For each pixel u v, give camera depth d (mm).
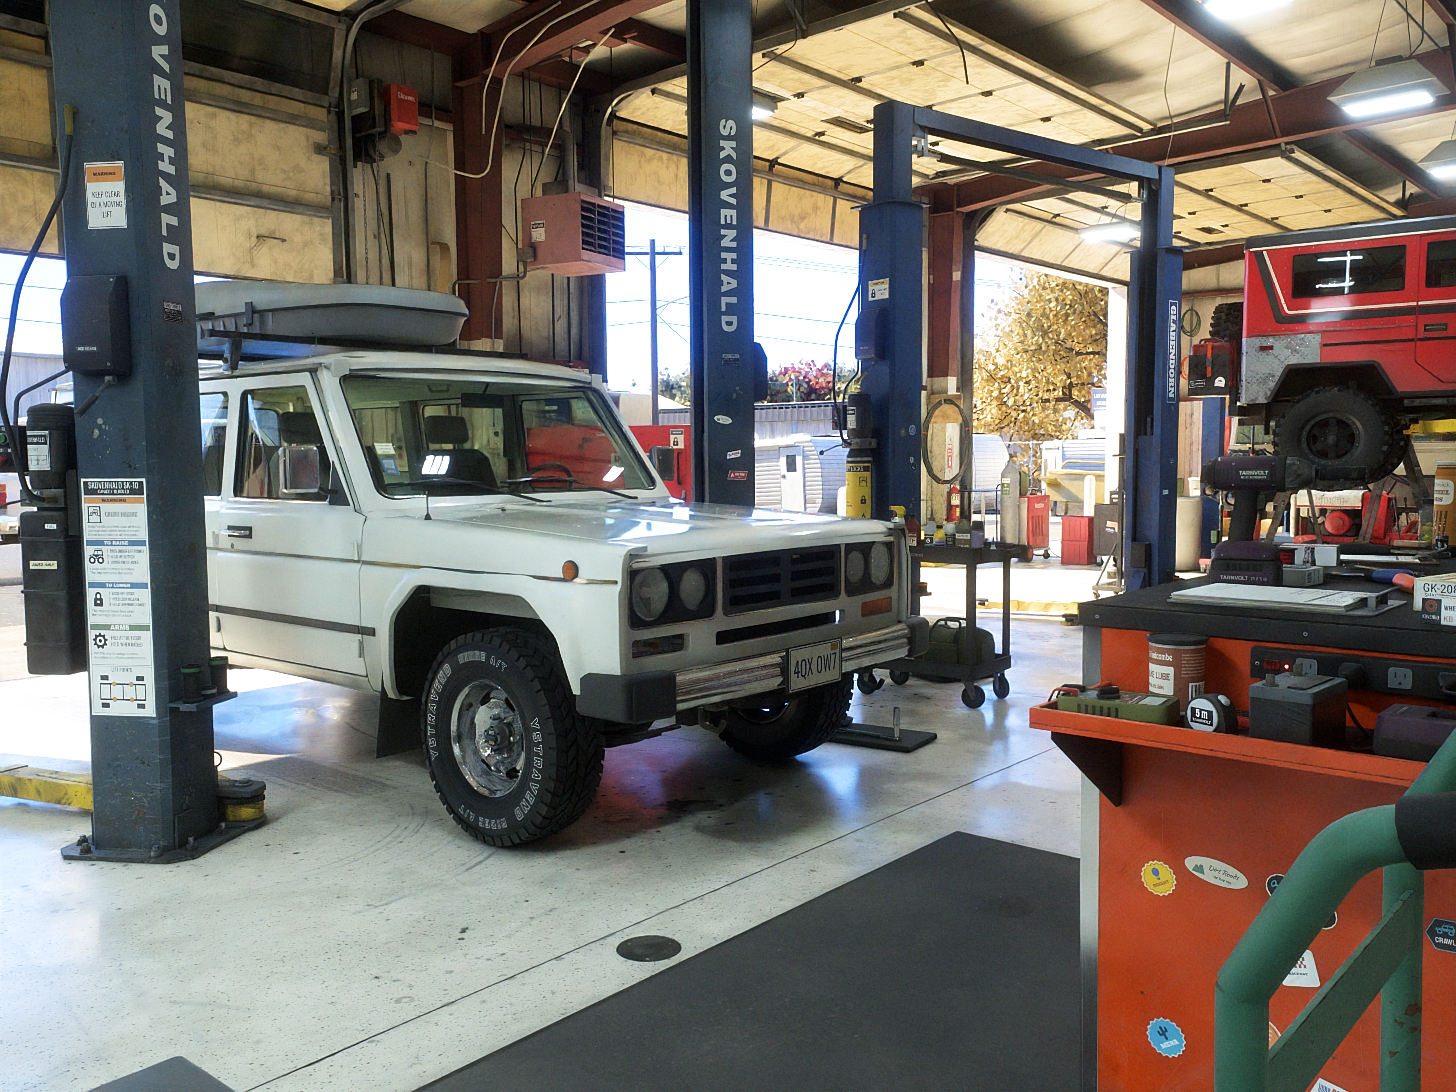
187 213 4238
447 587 4588
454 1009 2988
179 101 4199
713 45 6219
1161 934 2169
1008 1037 2813
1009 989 3060
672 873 3927
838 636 4634
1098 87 12195
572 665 3802
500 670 4097
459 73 9632
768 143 11967
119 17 3957
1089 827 2242
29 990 3146
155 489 4084
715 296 6315
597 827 4417
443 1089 2607
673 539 3994
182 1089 540
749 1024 2881
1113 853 2217
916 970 3172
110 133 3995
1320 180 14429
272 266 8439
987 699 6637
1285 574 2465
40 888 3883
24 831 4477
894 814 4549
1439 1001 1895
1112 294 19730
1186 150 13035
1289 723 1744
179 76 4200
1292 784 2010
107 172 4007
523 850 4171
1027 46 10832
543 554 3900
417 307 5553
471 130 9623
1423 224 9300
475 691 4294
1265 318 9922
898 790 4866
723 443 6385
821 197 13104
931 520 6843
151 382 4059
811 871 3935
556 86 10601
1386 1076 875
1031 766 5224
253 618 5090
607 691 3724
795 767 5232
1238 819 2069
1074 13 10219
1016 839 4246
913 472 7718
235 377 5347
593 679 3767
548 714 3962
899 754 5444
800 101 10955
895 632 4745
